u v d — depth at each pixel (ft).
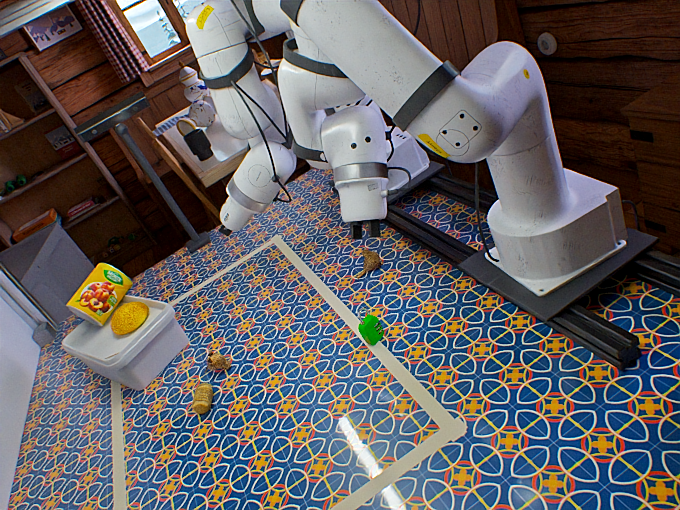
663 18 5.349
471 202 3.049
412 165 3.420
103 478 2.535
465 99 1.589
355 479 1.931
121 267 12.257
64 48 11.206
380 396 2.204
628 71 6.069
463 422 1.931
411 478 1.838
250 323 3.091
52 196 11.981
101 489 2.478
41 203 11.939
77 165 11.978
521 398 1.908
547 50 6.830
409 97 1.619
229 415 2.514
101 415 2.979
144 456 2.537
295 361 2.630
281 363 2.665
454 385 2.085
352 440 2.081
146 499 2.301
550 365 1.969
